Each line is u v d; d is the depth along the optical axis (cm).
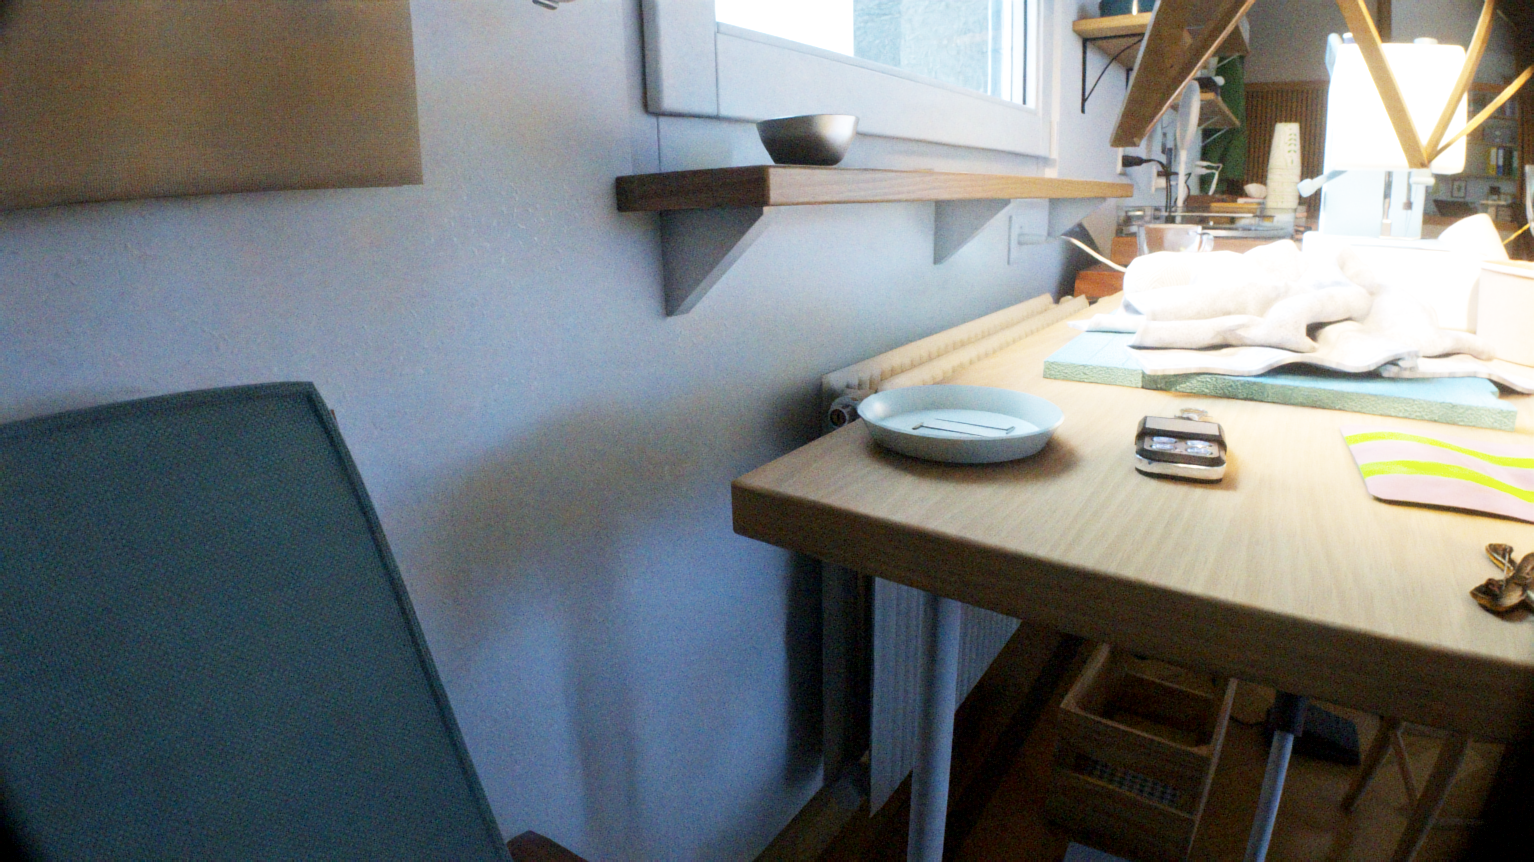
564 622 60.0
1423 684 20.3
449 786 25.9
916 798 49.2
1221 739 102.7
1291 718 50.4
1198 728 114.2
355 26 35.2
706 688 76.7
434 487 49.3
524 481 55.1
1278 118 398.6
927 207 103.1
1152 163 233.5
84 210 31.8
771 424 79.7
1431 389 42.7
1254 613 23.3
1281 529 28.6
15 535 17.8
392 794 24.1
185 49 29.7
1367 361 45.6
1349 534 27.7
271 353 40.0
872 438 42.5
